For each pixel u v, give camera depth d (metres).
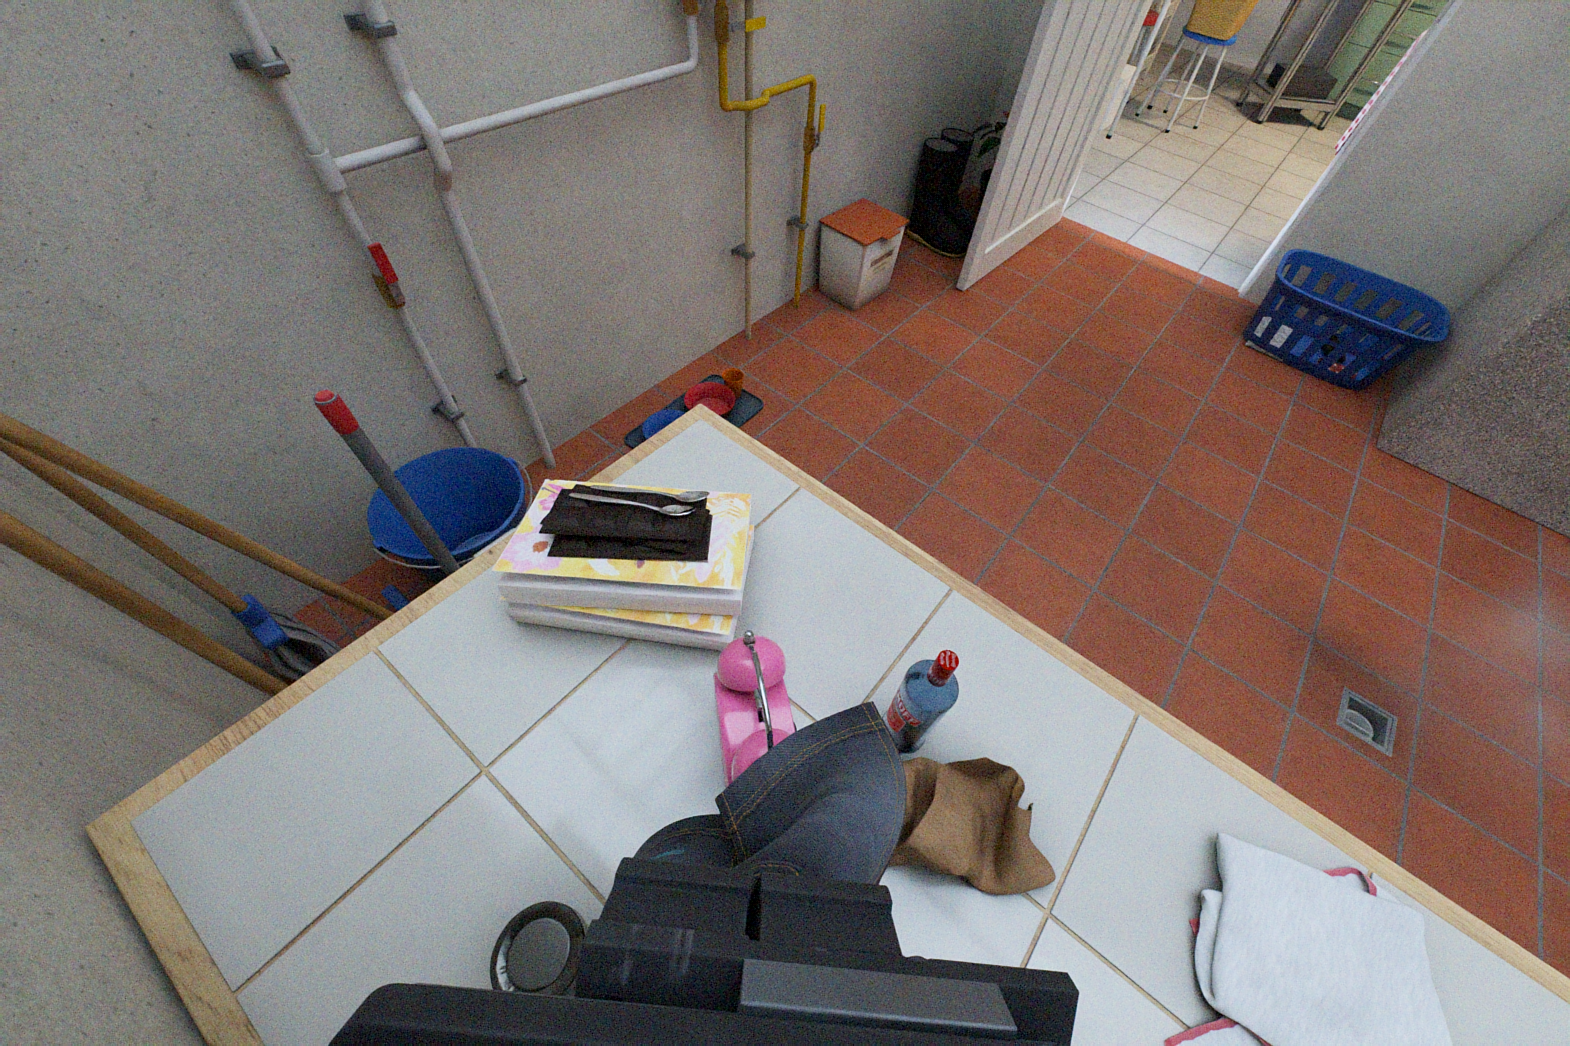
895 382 1.971
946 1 1.957
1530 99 1.755
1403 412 1.964
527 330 1.394
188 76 0.783
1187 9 4.530
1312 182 3.300
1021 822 0.431
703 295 1.809
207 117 0.816
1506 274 1.915
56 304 0.801
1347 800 1.284
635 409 1.790
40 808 0.418
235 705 0.892
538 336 1.427
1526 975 0.453
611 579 0.483
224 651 0.752
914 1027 0.085
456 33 0.981
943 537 1.608
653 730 0.500
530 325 1.393
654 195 1.467
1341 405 2.114
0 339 0.779
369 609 1.070
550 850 0.443
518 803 0.459
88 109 0.735
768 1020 0.081
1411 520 1.805
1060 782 0.505
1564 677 1.519
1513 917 1.176
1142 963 0.434
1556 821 1.297
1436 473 1.928
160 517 1.026
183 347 0.927
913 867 0.457
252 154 0.870
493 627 0.542
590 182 1.314
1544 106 1.747
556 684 0.516
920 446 1.805
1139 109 3.642
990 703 0.541
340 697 0.494
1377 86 3.797
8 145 0.704
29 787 0.425
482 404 1.408
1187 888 0.466
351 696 0.495
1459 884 1.203
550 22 1.081
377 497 1.218
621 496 0.529
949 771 0.472
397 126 0.987
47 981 0.324
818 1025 0.081
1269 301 2.164
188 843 0.425
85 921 0.375
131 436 0.937
